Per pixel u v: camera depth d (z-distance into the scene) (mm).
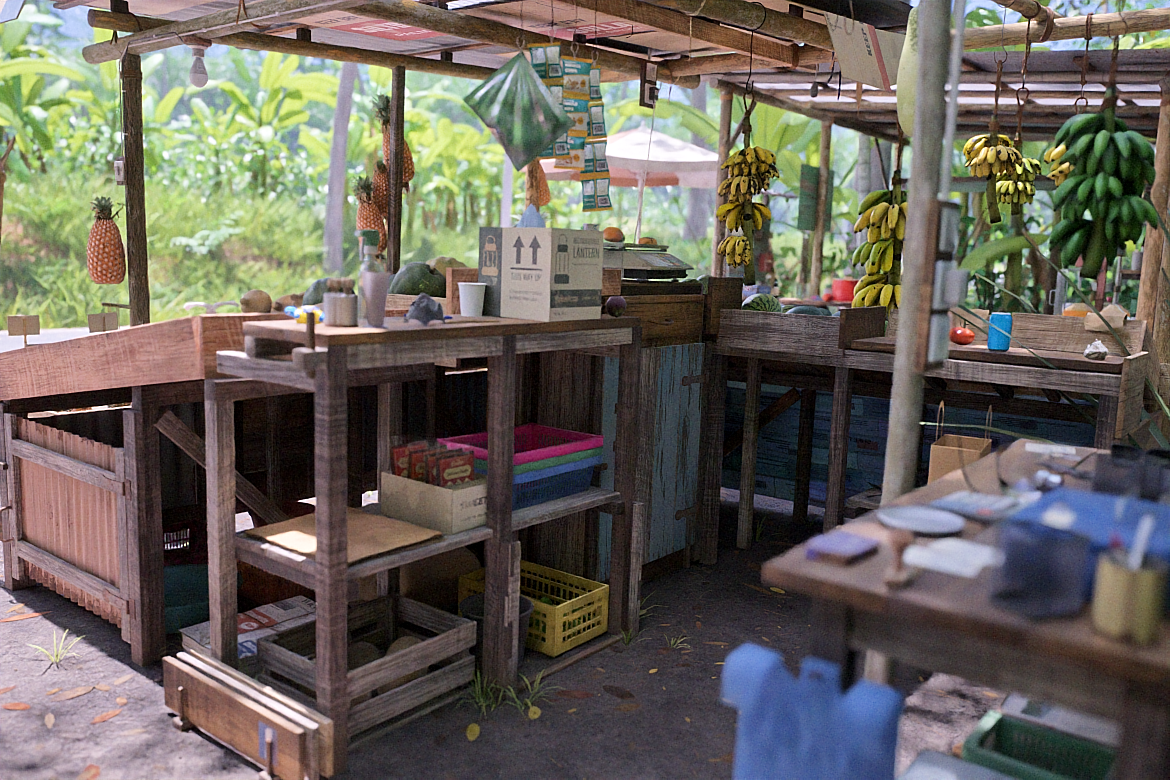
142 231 3495
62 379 2803
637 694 2601
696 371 3509
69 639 2826
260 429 3970
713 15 3017
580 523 3156
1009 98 6295
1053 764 1843
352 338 2046
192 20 3104
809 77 5822
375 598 2951
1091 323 3119
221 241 15480
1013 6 3269
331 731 2100
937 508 1559
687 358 3449
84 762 2169
